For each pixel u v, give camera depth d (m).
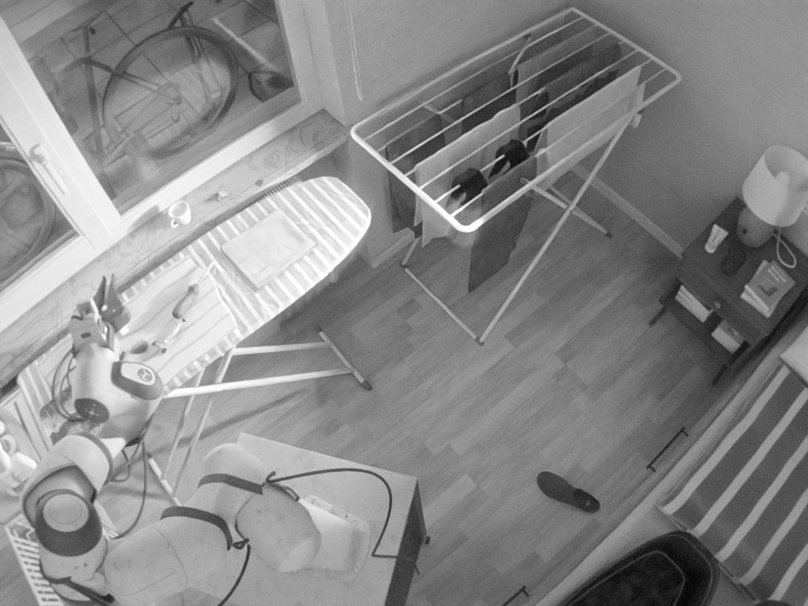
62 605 1.887
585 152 2.121
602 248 2.701
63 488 0.820
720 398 2.120
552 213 2.807
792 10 1.480
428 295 2.622
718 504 1.566
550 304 2.574
